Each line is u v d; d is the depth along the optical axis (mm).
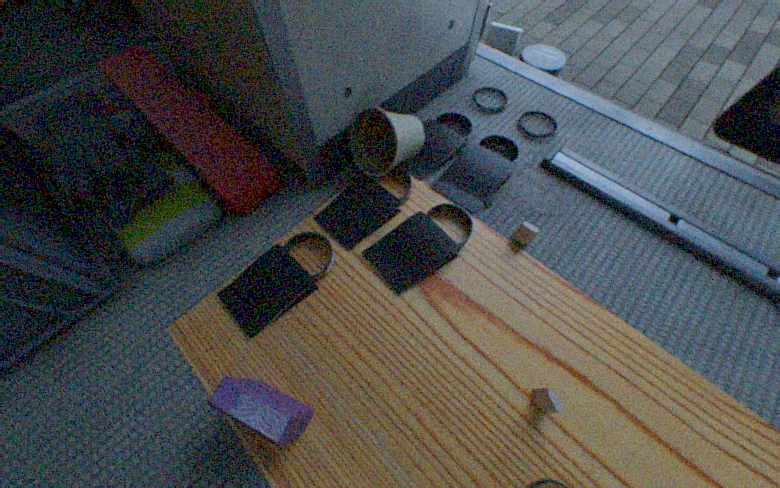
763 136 603
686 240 390
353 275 383
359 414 310
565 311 358
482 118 522
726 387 319
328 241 384
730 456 289
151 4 420
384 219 422
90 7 709
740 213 422
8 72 602
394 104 464
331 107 370
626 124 506
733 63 1484
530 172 461
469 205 428
